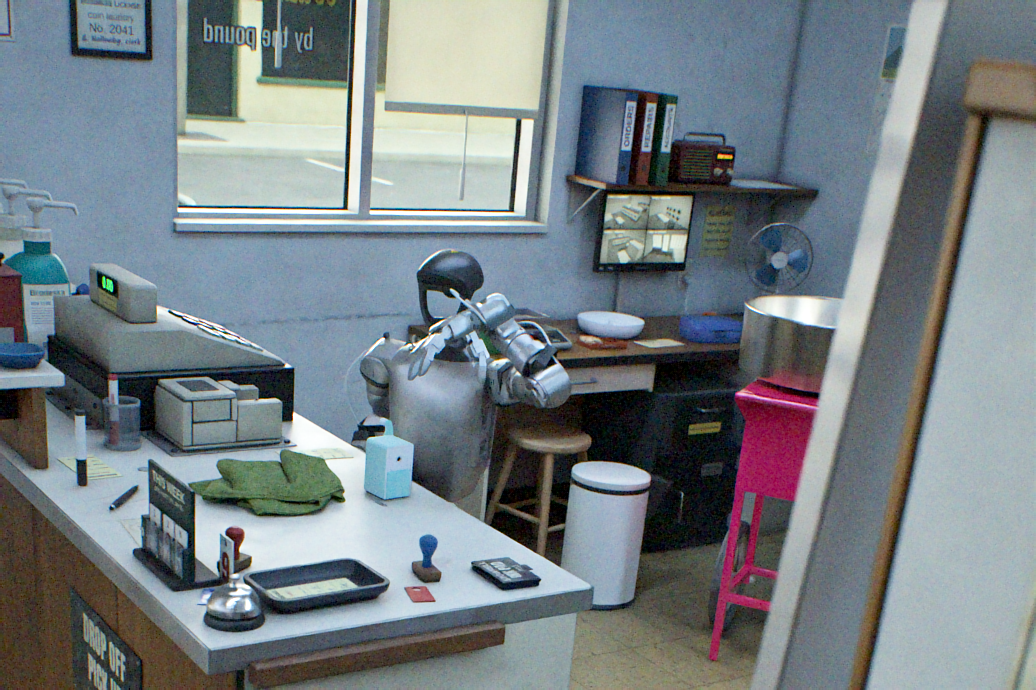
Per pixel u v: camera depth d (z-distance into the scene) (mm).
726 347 5160
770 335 3972
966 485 912
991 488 897
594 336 5116
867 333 963
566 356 4770
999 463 889
